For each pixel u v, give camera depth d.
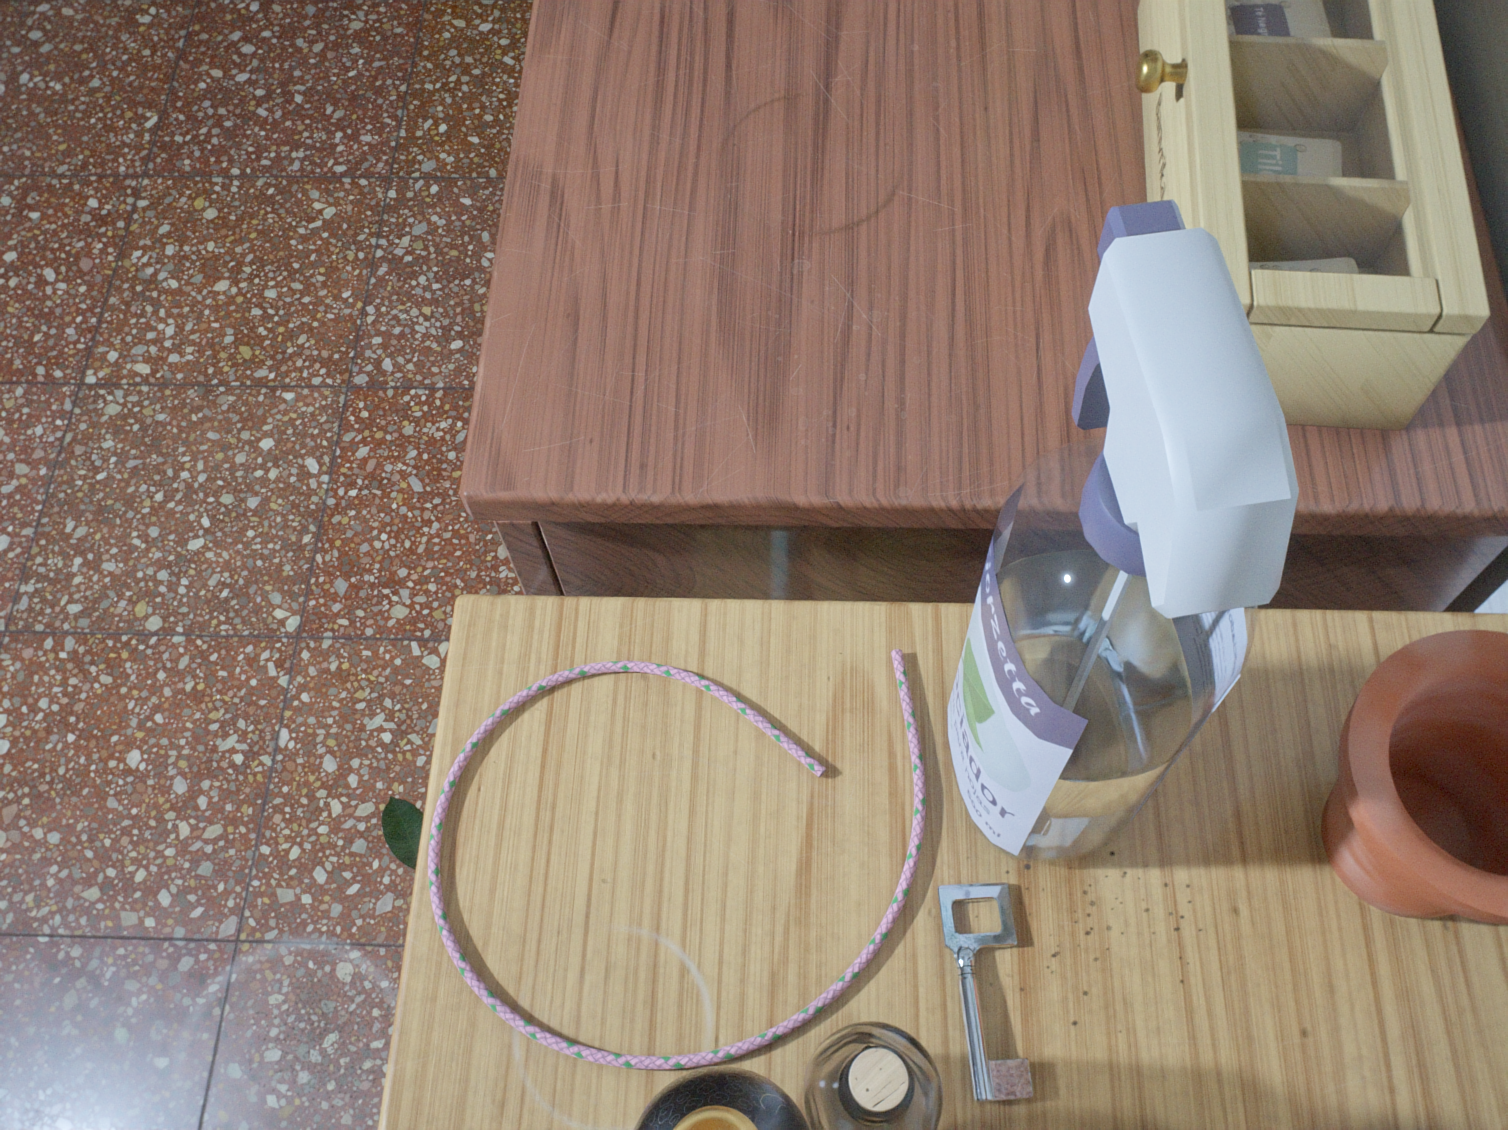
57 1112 1.212
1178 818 0.489
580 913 0.480
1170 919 0.473
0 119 1.746
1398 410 0.521
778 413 0.546
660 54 0.636
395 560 1.448
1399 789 0.485
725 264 0.580
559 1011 0.465
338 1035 1.234
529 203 0.598
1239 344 0.285
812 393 0.550
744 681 0.517
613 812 0.496
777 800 0.496
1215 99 0.514
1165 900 0.476
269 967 1.263
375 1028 1.236
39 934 1.282
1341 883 0.477
